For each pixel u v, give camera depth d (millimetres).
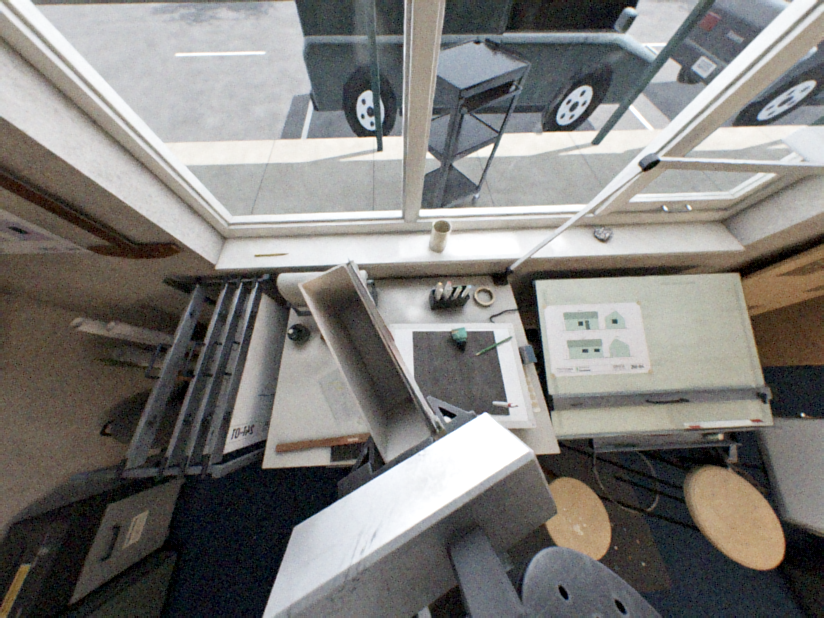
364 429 647
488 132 1689
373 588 51
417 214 750
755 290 970
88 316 1093
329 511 70
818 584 1055
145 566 1040
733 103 472
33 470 911
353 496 71
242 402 679
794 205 675
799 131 421
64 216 505
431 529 53
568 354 773
